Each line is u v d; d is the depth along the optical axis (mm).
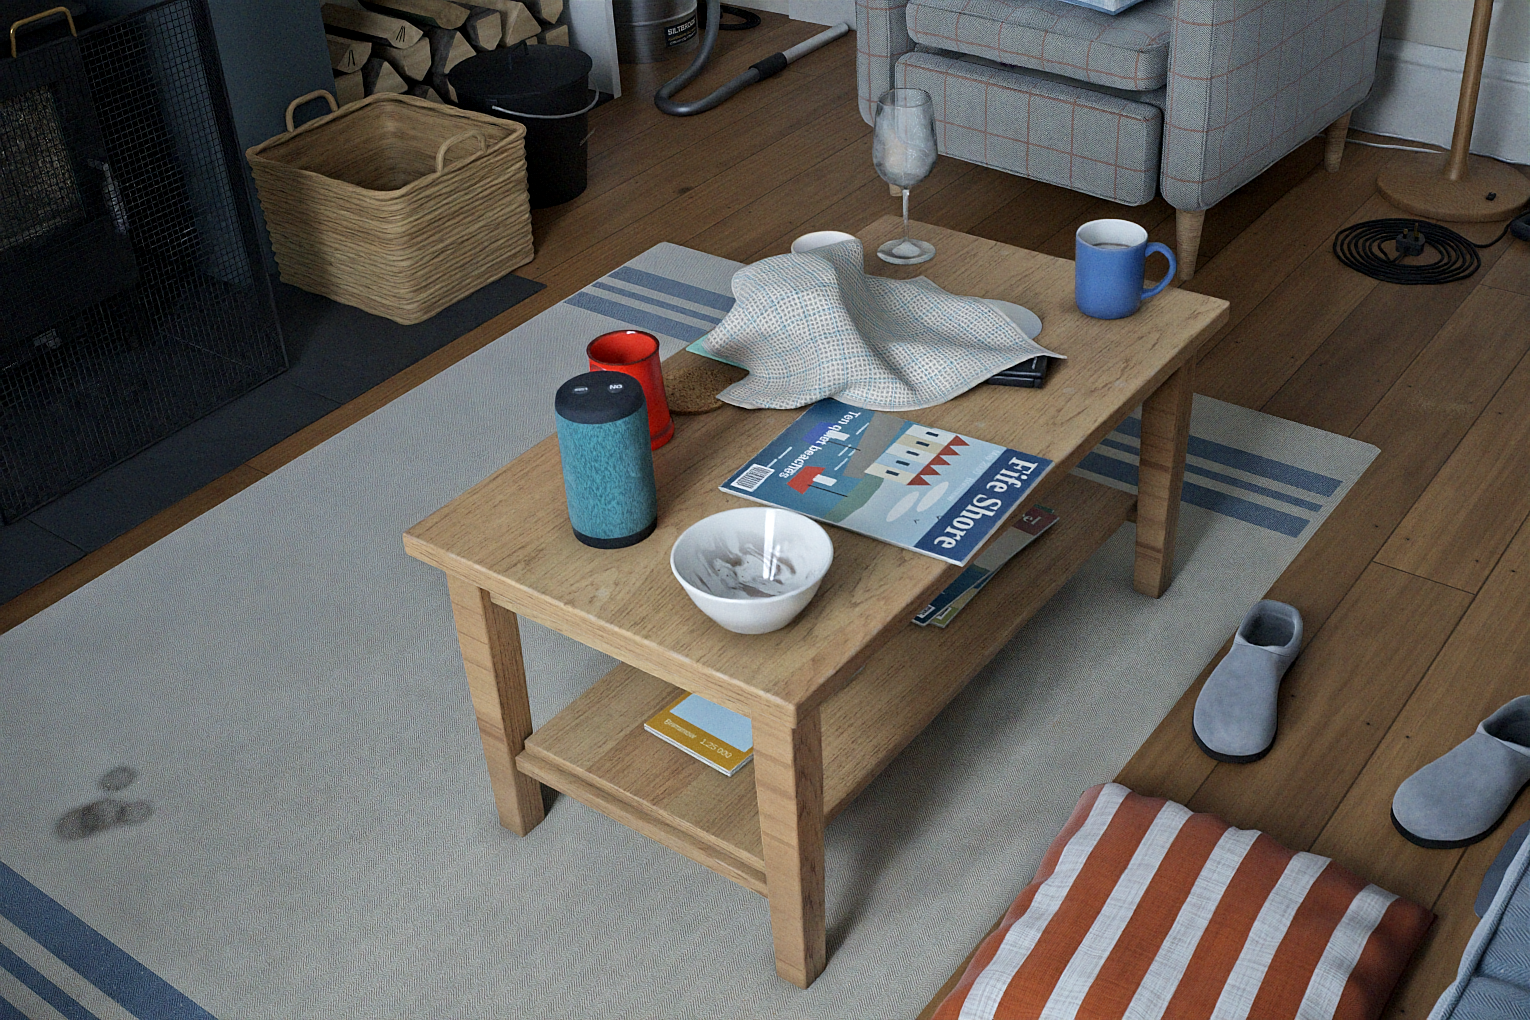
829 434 1900
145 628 2392
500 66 3414
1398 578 2339
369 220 3000
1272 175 3441
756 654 1601
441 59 3618
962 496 1786
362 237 3041
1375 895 1760
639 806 1867
